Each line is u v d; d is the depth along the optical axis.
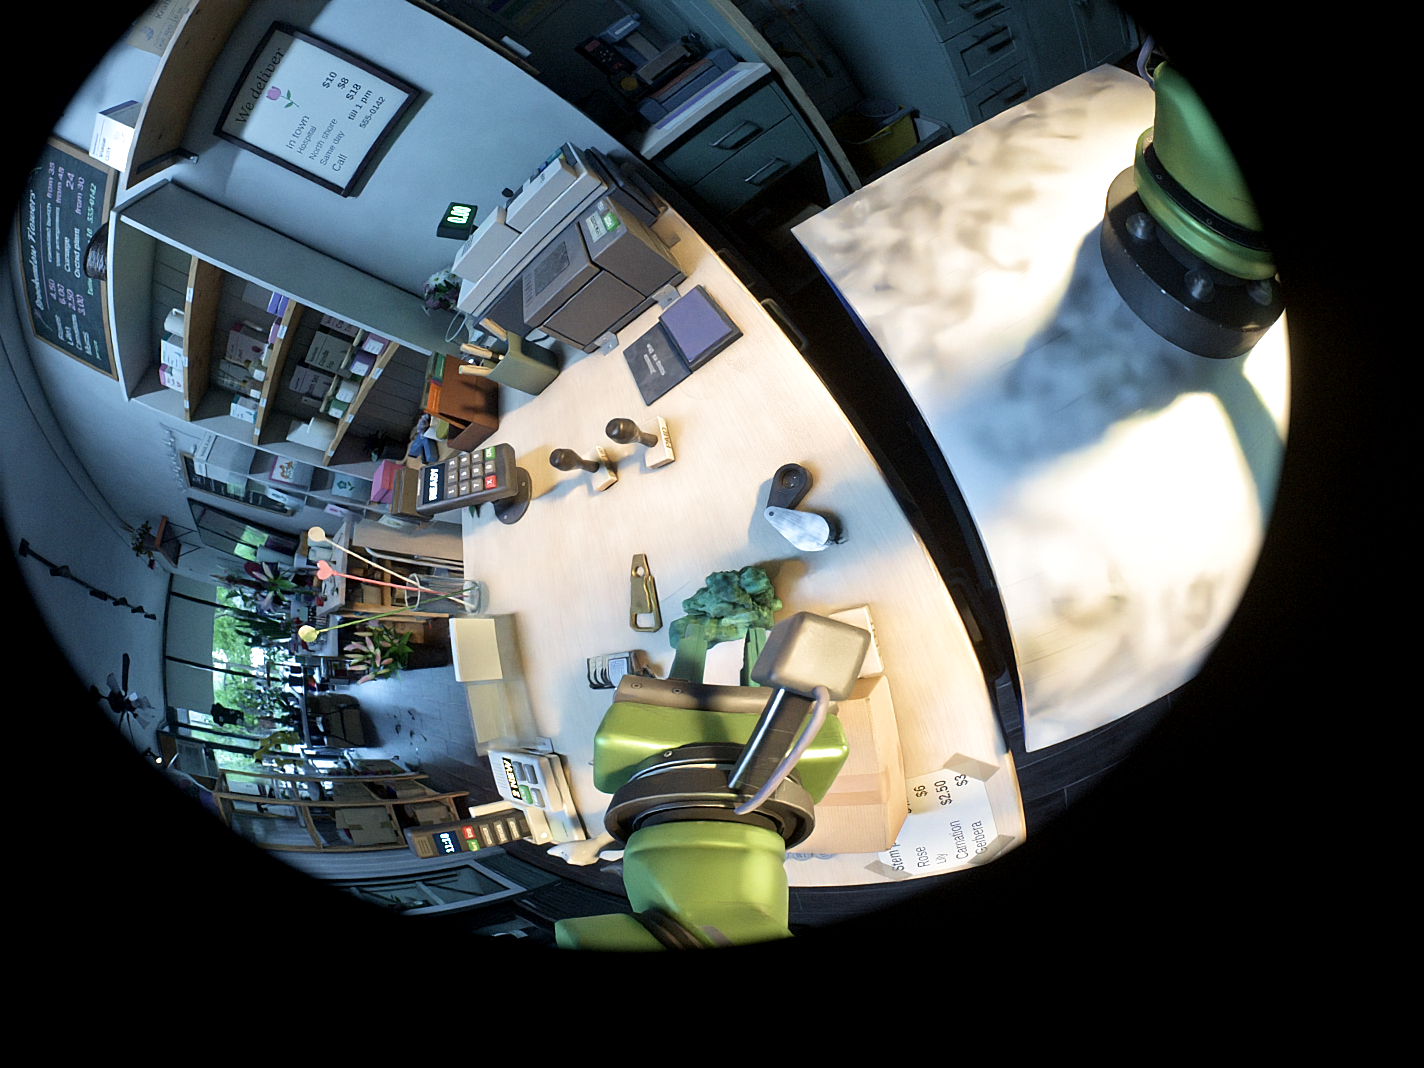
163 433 1.106
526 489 0.537
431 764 1.657
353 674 2.600
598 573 0.394
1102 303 0.157
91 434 0.897
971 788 0.085
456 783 1.426
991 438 0.197
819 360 1.307
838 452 0.287
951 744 0.121
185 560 2.501
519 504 0.533
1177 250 0.086
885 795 0.099
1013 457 0.182
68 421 0.759
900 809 0.096
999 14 0.457
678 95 0.843
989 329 0.219
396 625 2.245
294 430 1.136
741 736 0.099
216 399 0.996
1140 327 0.132
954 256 0.254
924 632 0.183
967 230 0.250
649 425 0.416
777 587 0.270
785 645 0.081
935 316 0.253
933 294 0.259
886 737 0.137
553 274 0.501
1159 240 0.100
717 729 0.104
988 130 0.248
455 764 1.520
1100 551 0.117
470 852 0.835
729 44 0.757
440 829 0.166
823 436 0.301
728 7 0.577
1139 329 0.132
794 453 0.312
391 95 0.581
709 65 0.782
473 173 0.799
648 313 0.525
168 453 1.213
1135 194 0.111
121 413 0.917
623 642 0.333
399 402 1.330
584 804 0.242
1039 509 0.158
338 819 0.662
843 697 0.067
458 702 1.768
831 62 1.118
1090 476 0.140
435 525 1.878
